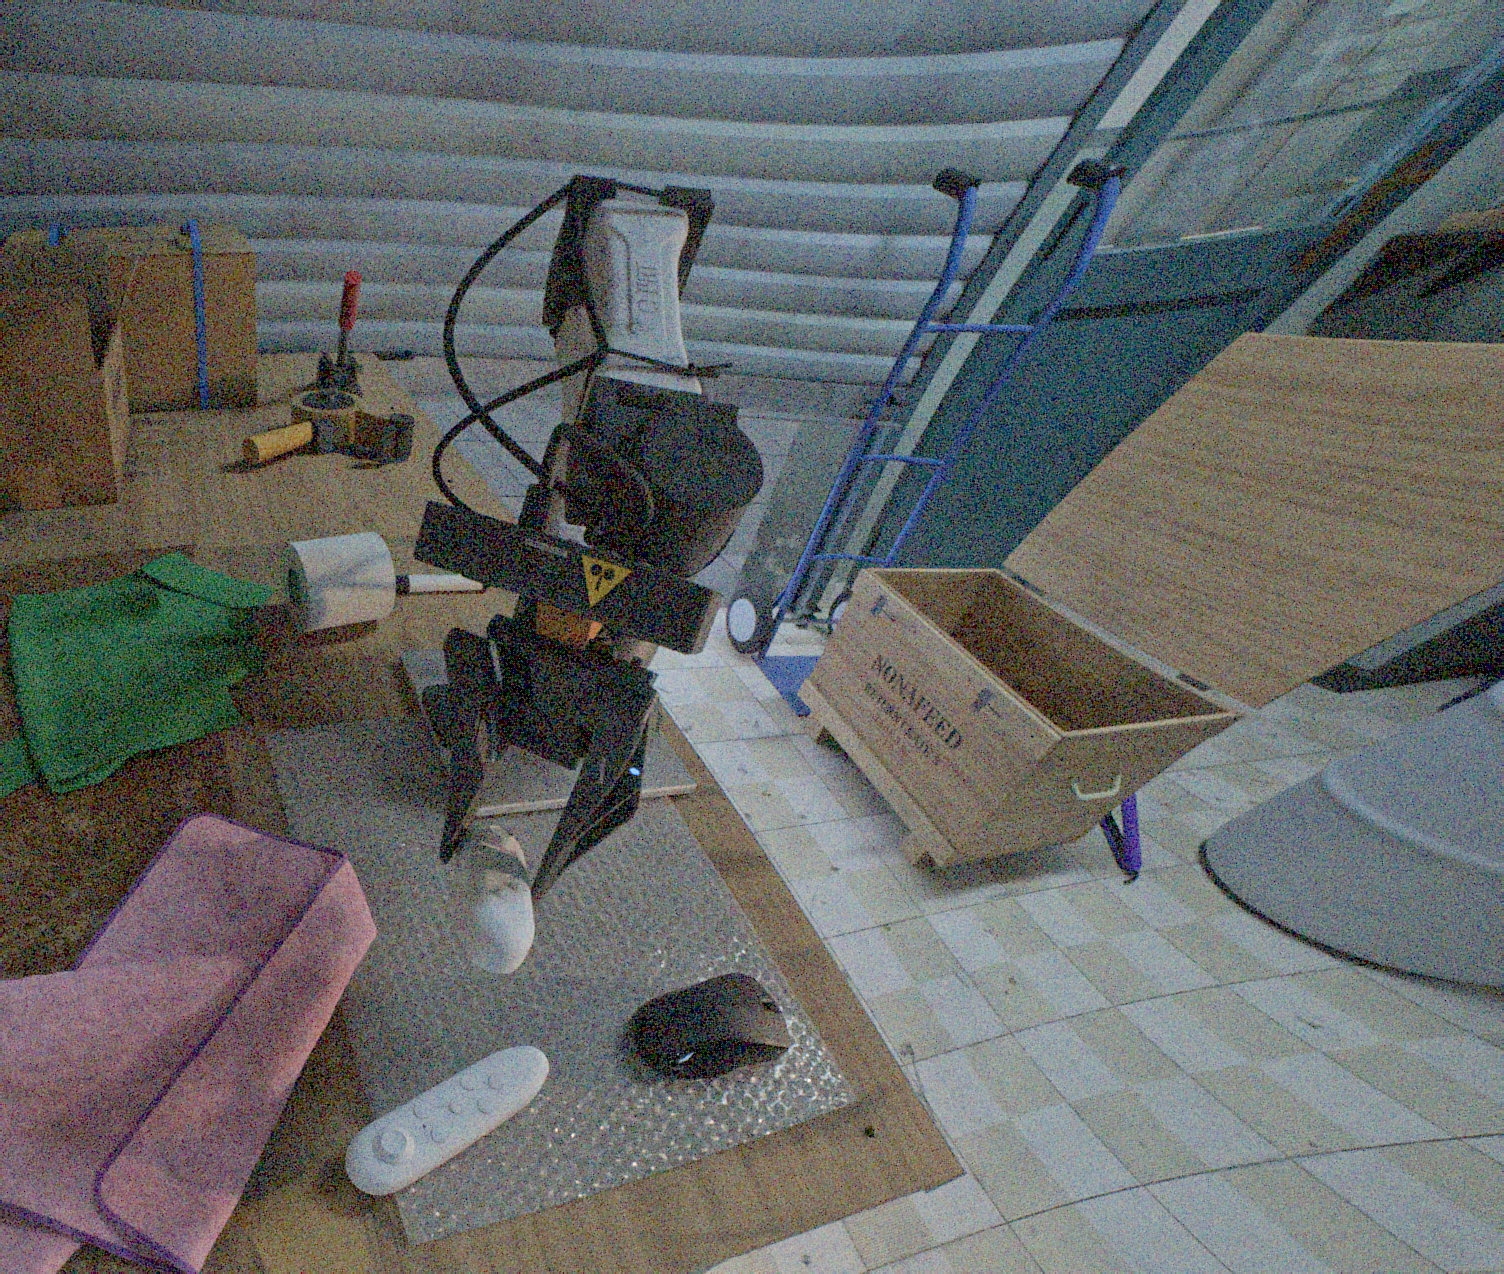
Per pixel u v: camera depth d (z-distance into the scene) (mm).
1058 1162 1216
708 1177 415
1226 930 1590
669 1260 385
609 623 290
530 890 392
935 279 1600
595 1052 466
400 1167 393
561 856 390
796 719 2013
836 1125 435
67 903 520
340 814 585
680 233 439
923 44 1298
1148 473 1500
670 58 1228
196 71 1123
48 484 878
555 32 1173
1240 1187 1205
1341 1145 1269
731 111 1296
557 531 526
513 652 392
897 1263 1103
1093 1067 1342
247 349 1080
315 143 1226
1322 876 1524
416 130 1230
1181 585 1448
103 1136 411
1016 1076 1324
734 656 2192
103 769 593
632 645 365
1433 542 1235
